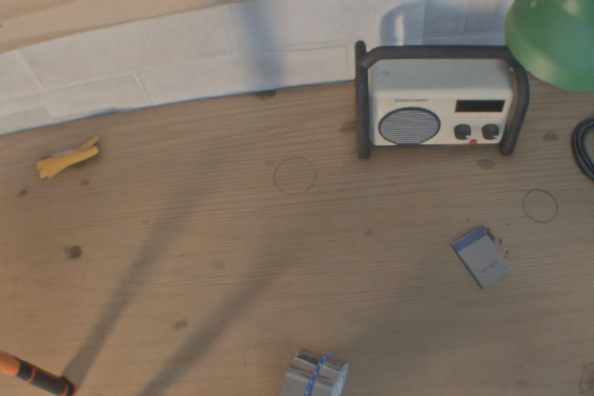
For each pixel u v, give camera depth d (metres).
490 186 0.979
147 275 0.929
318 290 0.911
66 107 1.040
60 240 0.961
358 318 0.891
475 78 0.878
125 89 1.025
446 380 0.847
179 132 1.045
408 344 0.872
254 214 0.969
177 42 0.937
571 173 0.986
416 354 0.865
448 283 0.910
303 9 0.908
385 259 0.929
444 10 0.936
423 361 0.860
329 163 1.005
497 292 0.901
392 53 0.842
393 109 0.900
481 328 0.878
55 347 0.879
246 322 0.892
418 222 0.954
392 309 0.895
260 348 0.875
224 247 0.946
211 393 0.847
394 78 0.880
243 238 0.952
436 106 0.894
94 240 0.959
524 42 0.558
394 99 0.877
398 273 0.919
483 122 0.931
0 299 0.916
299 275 0.922
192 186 0.996
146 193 0.994
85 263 0.941
